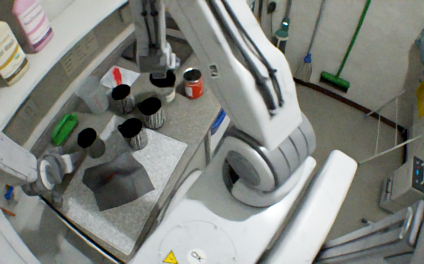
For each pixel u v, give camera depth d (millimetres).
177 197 1052
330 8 1517
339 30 1623
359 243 206
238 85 257
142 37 401
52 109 916
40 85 804
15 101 512
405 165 1434
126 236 754
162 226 398
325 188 344
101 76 1119
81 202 808
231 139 328
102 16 688
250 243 382
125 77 1113
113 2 721
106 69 1132
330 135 1983
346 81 1924
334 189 343
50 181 390
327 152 1903
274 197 364
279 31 1825
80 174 864
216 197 423
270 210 410
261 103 267
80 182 847
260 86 262
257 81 254
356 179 1775
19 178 300
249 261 366
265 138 288
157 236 388
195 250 377
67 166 500
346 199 1697
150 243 382
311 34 1791
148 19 364
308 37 1829
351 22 1510
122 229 766
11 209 804
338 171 357
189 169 1138
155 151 914
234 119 310
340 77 1972
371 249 178
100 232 756
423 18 1104
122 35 1151
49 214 923
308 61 1920
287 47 2020
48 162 432
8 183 300
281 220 401
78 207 798
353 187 1742
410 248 128
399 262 148
